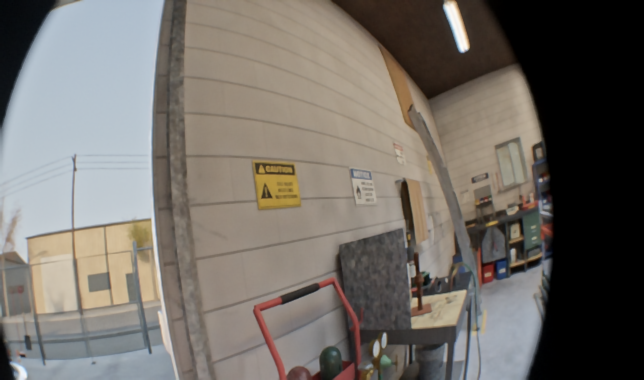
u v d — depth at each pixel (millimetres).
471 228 3155
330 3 1959
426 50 2612
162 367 3653
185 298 734
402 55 2856
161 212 812
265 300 1016
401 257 984
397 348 1655
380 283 1085
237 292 947
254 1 1264
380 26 2330
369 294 1141
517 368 784
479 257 2859
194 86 948
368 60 2156
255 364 943
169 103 833
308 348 1115
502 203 2846
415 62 2971
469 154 3476
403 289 979
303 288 1028
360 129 1700
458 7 1470
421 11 1868
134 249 4588
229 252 952
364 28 2400
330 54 1664
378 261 1091
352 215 1456
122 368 3499
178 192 767
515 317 1386
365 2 1969
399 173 2048
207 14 1032
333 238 1318
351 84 1764
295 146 1247
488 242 2931
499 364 1067
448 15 1654
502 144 2681
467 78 3013
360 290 1187
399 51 2774
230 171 1003
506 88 2178
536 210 1703
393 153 2035
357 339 1034
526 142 1989
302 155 1267
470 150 3438
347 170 1496
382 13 2096
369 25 2341
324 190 1330
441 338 801
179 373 755
